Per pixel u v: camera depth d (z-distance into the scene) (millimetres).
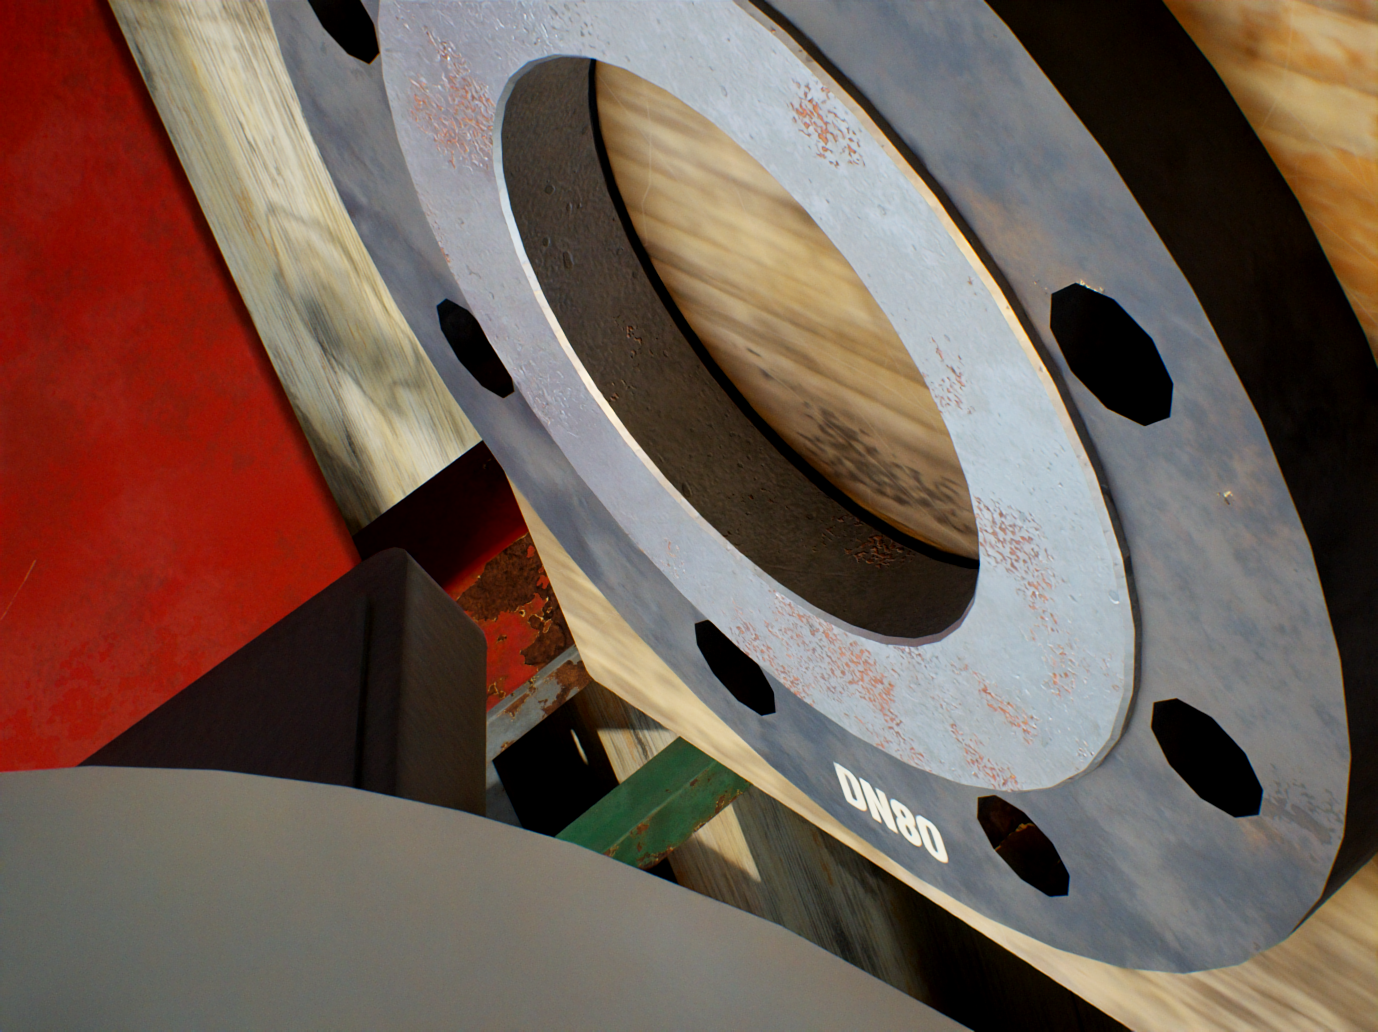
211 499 661
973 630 382
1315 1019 416
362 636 96
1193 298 302
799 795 517
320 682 96
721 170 400
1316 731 335
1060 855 408
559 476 466
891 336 392
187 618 668
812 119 335
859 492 427
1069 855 405
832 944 2835
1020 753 393
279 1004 61
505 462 480
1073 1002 2474
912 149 327
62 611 646
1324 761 337
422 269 458
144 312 633
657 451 432
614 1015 64
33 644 645
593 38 364
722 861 2933
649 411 433
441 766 91
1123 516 339
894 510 422
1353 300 309
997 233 324
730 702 468
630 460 435
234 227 2917
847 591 418
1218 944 387
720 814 2856
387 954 63
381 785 88
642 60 358
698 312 432
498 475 755
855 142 331
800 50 329
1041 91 301
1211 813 366
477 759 94
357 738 91
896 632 404
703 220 413
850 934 2781
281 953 63
